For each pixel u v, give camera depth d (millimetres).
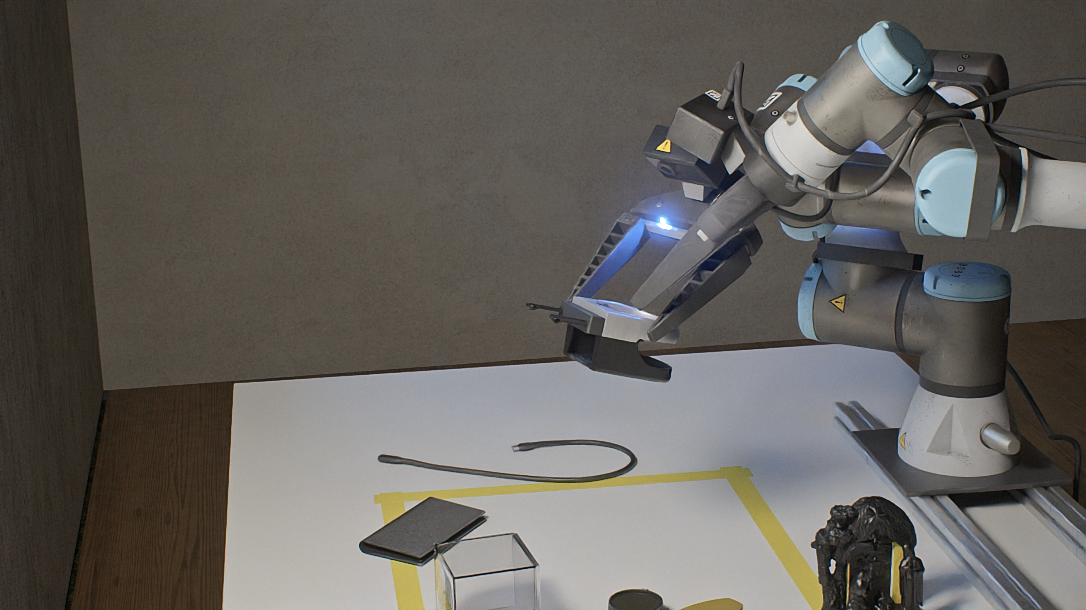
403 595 1709
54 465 3298
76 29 4215
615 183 4552
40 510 3047
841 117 1420
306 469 2023
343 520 1884
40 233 3331
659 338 1589
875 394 2227
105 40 4234
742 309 4711
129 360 4462
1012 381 4407
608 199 4561
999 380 1874
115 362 4457
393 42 4353
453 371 2343
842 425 2090
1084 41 4665
